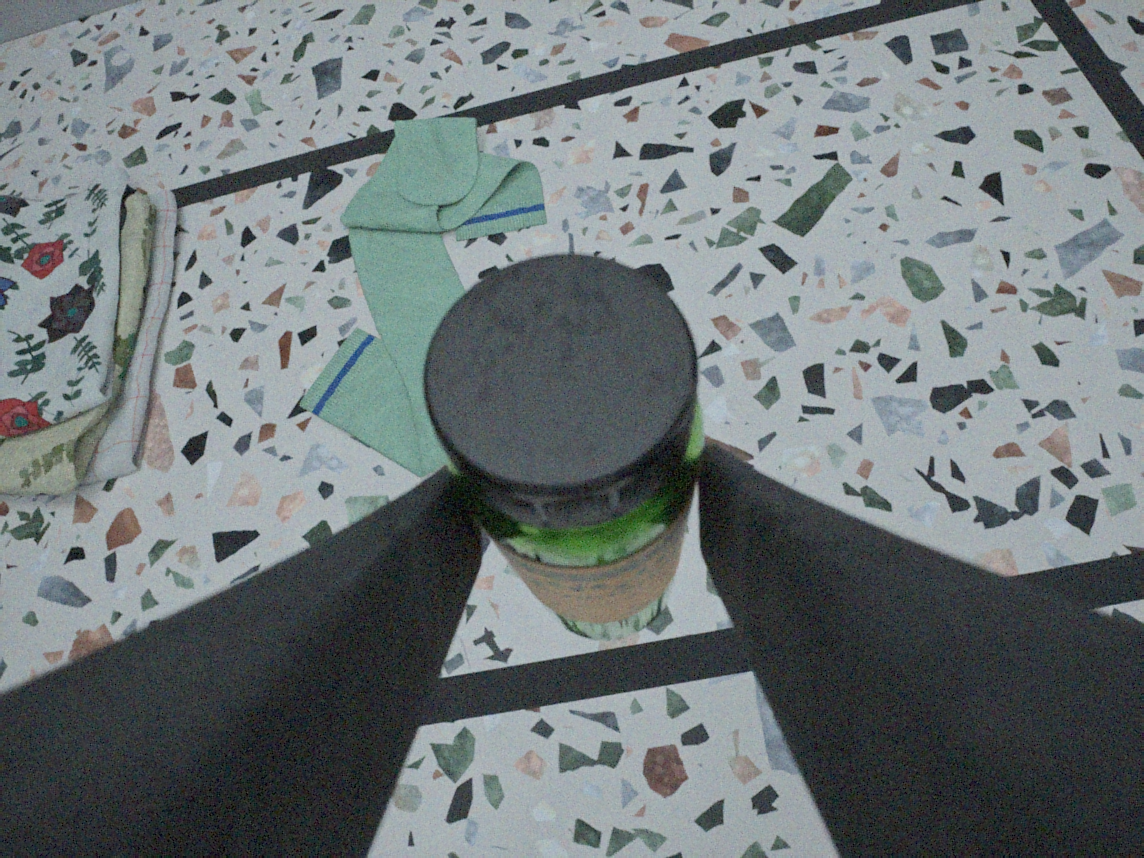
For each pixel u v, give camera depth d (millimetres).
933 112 518
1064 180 478
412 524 70
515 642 412
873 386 440
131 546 477
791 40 569
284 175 597
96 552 479
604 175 542
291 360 518
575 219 529
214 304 552
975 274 460
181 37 703
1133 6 530
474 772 387
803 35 569
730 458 91
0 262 558
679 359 71
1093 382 419
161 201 579
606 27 609
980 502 402
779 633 60
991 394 426
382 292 527
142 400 510
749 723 375
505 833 372
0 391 489
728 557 83
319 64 650
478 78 608
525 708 396
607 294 75
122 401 515
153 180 622
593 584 95
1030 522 393
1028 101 509
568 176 547
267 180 598
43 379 499
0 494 498
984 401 425
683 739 377
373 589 56
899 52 546
